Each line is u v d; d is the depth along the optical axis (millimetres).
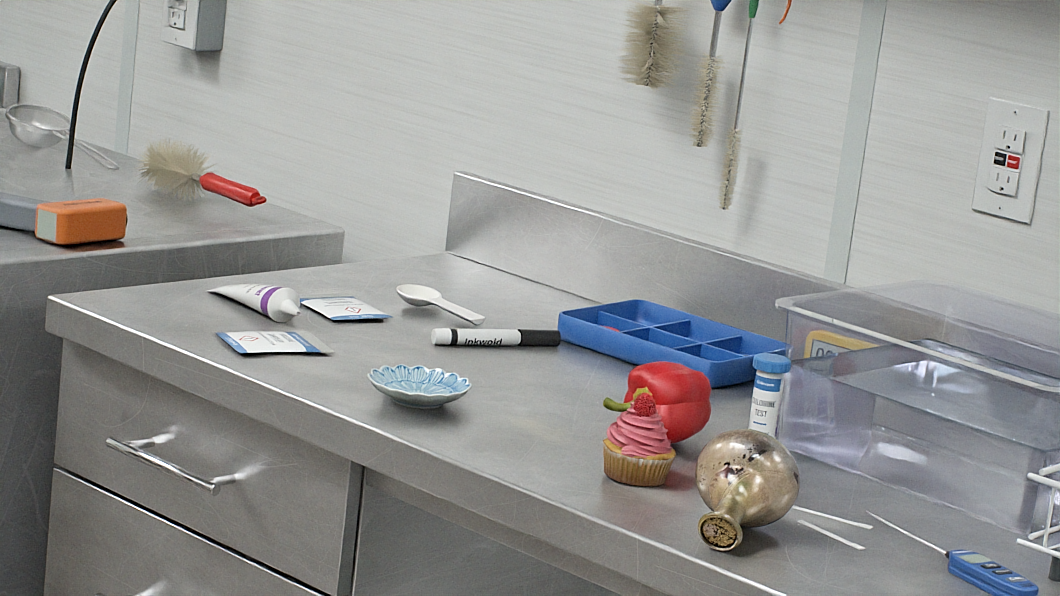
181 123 3439
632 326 2748
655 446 2248
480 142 3052
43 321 2851
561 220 2945
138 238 2970
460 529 2526
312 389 2436
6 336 2820
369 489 2418
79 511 2696
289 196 3300
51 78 3631
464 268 3011
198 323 2625
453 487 2271
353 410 2383
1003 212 2549
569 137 2952
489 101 3036
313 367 2512
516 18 2993
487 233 3030
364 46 3177
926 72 2603
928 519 2259
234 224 3099
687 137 2830
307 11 3244
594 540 2158
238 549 2519
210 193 3259
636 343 2655
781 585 2042
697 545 2115
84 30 3568
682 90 2829
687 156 2832
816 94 2702
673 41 2788
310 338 2601
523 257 2993
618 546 2140
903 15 2616
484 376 2553
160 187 3260
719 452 2141
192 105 3419
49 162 3332
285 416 2421
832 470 2373
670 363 2388
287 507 2462
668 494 2243
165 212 3120
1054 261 2519
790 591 2031
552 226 2956
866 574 2093
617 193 2909
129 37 3496
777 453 2134
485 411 2431
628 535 2131
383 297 2826
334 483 2411
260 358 2522
